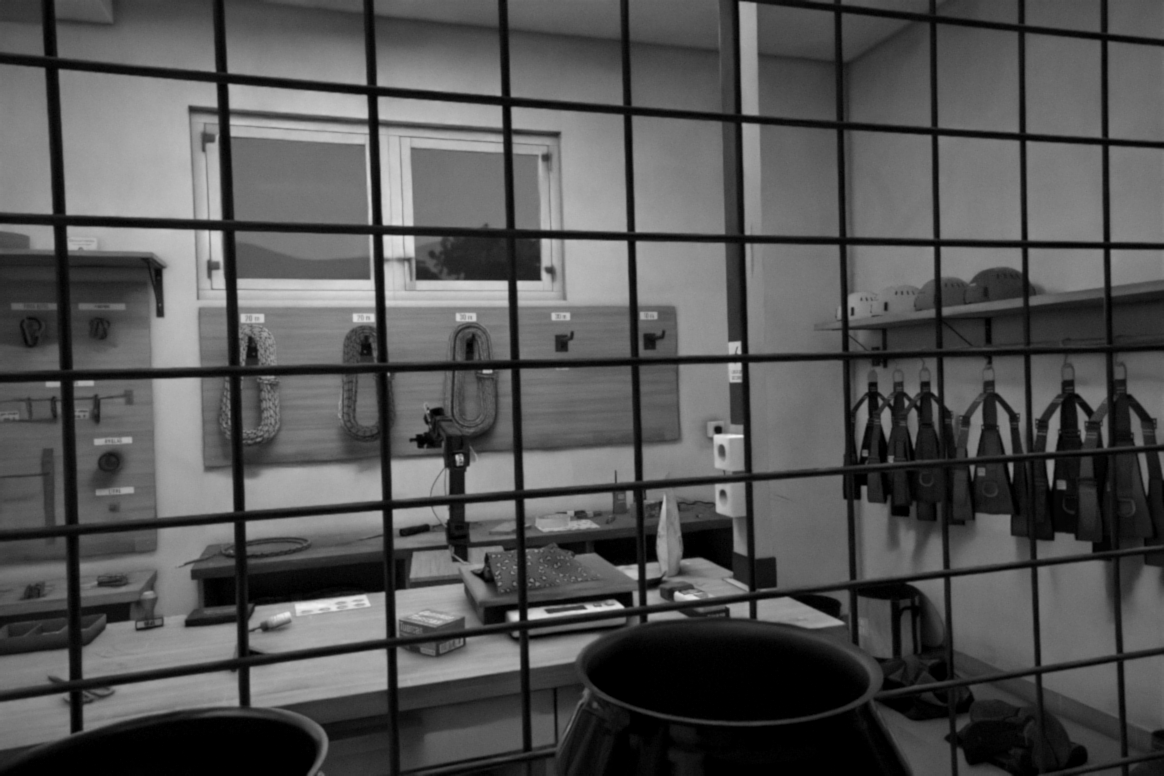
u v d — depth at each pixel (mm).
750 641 181
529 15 3641
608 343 3906
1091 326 3042
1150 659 2882
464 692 1311
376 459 3594
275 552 3083
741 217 274
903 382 3741
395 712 239
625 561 3699
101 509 3256
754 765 129
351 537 3417
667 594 1671
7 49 3184
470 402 3703
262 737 151
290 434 3468
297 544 3307
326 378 3513
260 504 3450
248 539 3436
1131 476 2683
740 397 1795
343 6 3509
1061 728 2854
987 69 3464
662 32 3864
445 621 1434
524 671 251
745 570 1803
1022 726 2752
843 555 4327
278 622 1595
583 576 1635
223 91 225
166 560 3343
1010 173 3365
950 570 297
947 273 3706
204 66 3390
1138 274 2869
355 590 3335
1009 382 3400
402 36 3633
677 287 4038
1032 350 307
